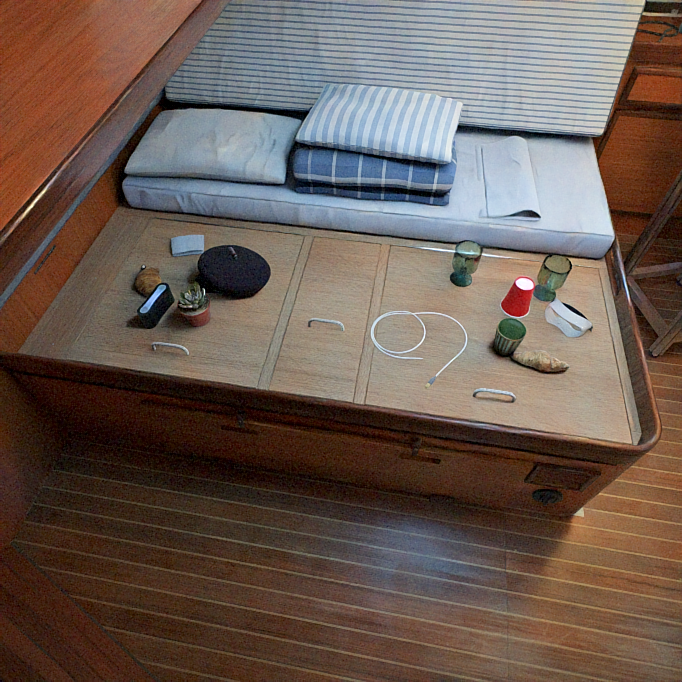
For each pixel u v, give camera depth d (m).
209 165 1.827
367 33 1.874
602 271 1.745
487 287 1.704
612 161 2.233
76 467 1.807
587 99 1.865
